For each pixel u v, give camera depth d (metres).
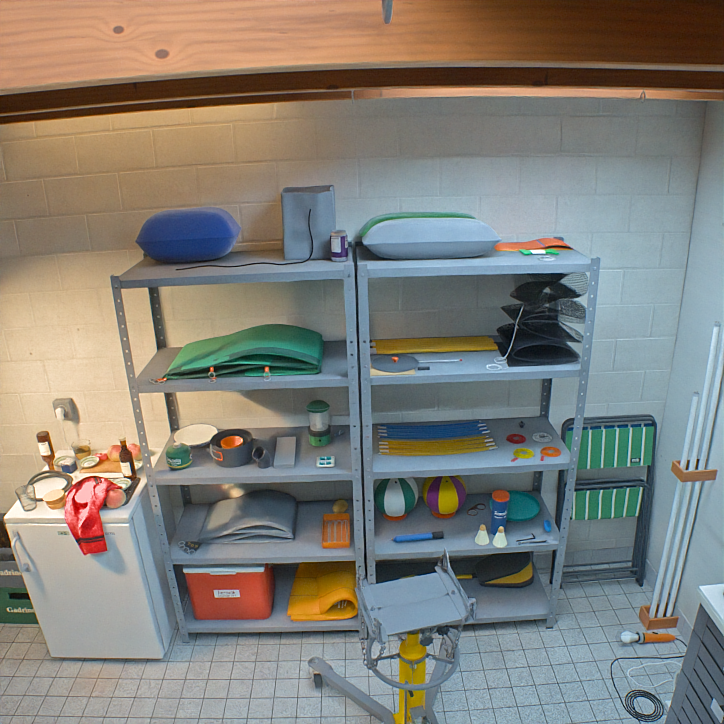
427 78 1.346
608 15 0.769
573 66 0.837
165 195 2.518
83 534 2.385
